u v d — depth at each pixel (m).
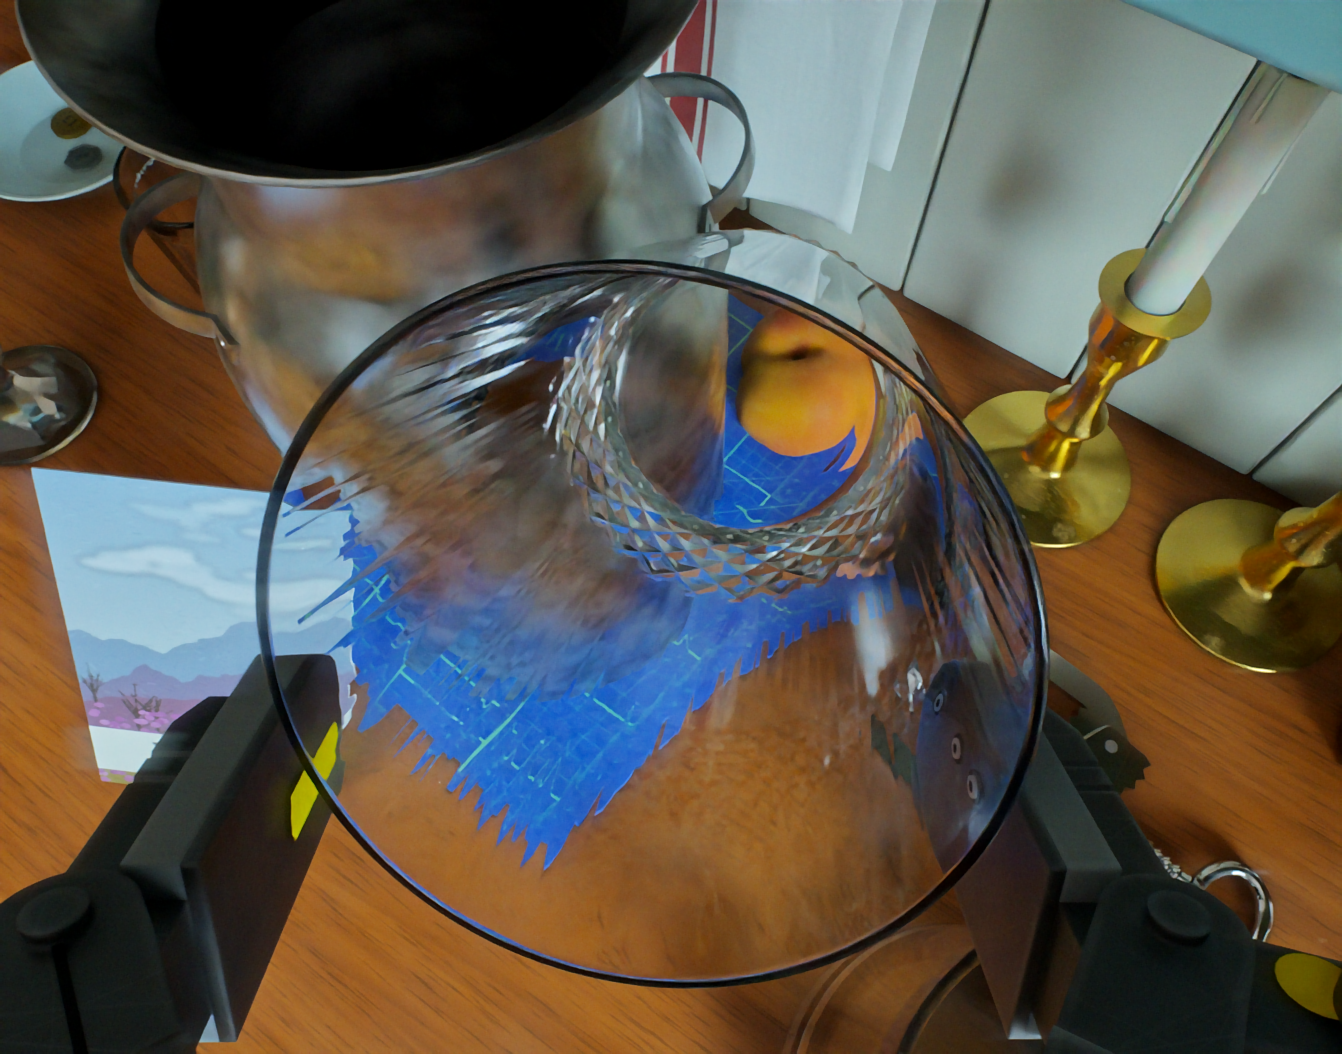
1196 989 0.079
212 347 0.544
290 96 0.327
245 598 0.398
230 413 0.526
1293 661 0.467
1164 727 0.459
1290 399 0.458
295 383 0.274
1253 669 0.467
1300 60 0.087
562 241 0.257
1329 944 0.421
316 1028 0.407
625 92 0.246
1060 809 0.099
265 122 0.325
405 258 0.240
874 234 0.533
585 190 0.250
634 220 0.272
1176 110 0.385
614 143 0.251
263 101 0.316
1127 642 0.475
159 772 0.105
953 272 0.521
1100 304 0.401
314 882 0.430
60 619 0.479
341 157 0.366
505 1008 0.410
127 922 0.081
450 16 0.324
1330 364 0.431
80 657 0.418
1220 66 0.363
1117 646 0.475
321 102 0.341
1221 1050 0.074
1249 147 0.312
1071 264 0.472
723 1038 0.406
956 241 0.503
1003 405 0.523
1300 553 0.432
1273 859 0.435
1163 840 0.438
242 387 0.297
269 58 0.292
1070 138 0.421
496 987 0.413
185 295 0.558
